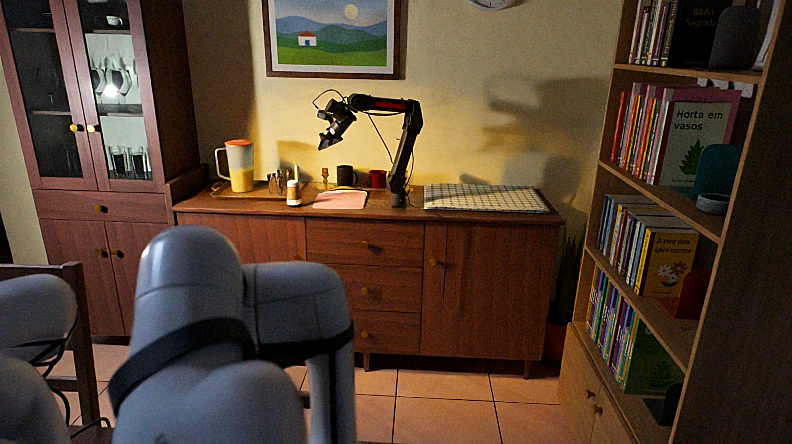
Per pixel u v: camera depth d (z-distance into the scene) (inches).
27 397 18.95
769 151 38.13
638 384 61.48
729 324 43.15
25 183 101.38
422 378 91.45
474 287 83.74
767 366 44.31
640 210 63.89
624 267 63.58
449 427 79.82
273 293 17.97
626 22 63.79
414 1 86.17
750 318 42.85
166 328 13.37
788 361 44.03
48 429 18.74
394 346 88.43
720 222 45.13
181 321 13.50
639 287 58.79
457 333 86.86
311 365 18.99
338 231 81.71
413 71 90.03
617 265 66.20
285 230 82.16
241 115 94.37
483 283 83.41
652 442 54.46
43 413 19.02
